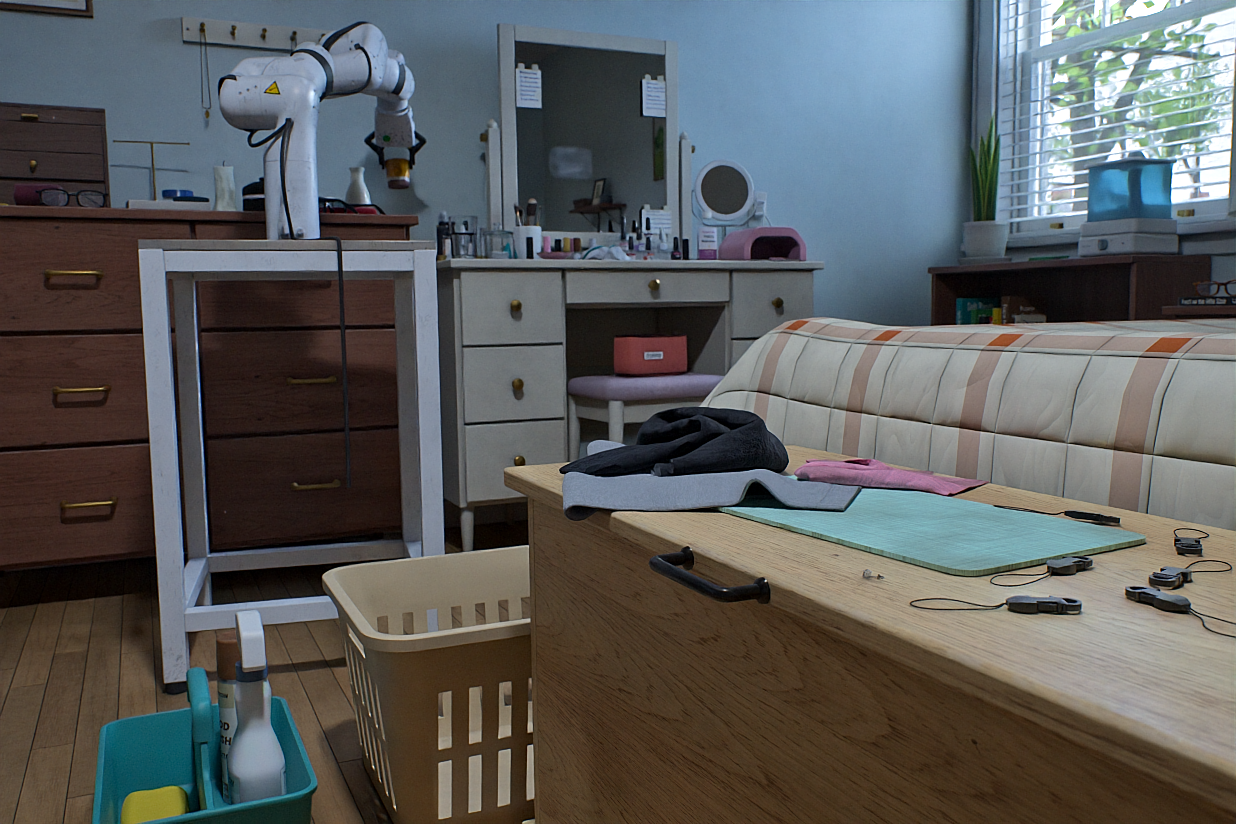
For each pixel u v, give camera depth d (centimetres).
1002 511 83.6
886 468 100.9
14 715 166.2
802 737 68.1
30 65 254.0
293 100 187.3
